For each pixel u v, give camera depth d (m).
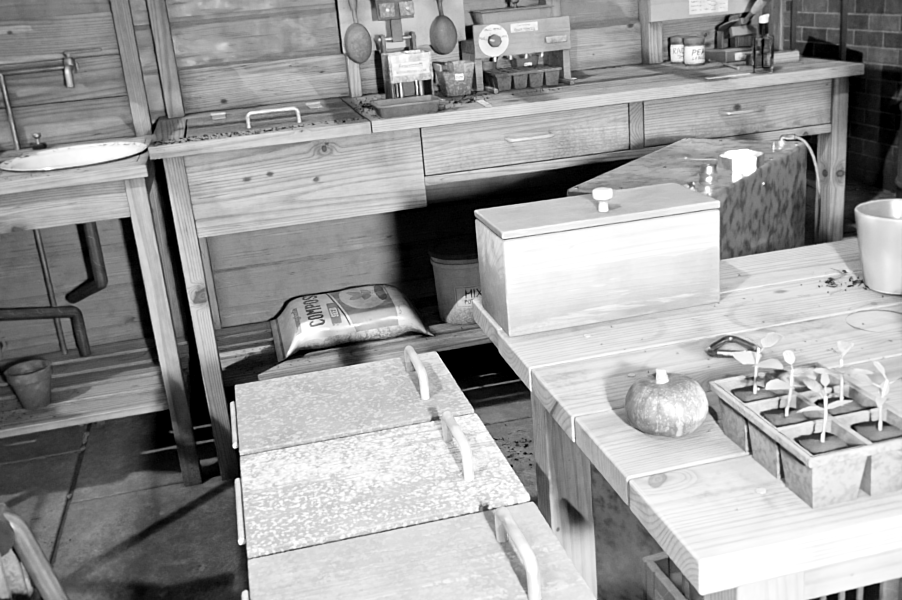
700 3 2.921
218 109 2.747
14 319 2.626
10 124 2.588
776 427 0.790
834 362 1.004
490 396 2.836
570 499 1.296
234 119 2.522
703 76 2.565
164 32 2.603
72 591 2.067
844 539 0.722
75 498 2.459
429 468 0.977
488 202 3.056
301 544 0.870
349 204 2.355
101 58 2.611
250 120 2.475
